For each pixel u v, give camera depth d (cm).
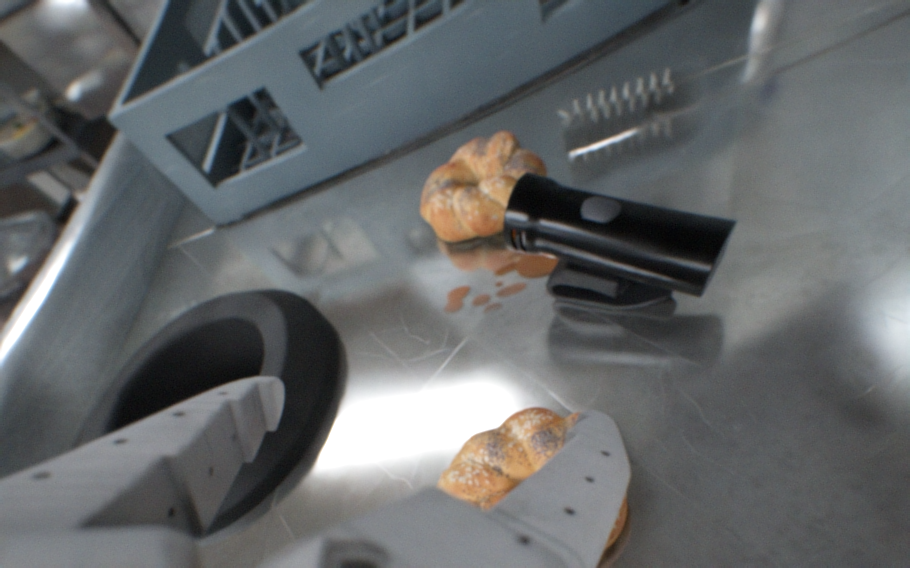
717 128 29.8
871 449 19.1
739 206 26.6
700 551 19.6
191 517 7.8
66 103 224.8
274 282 42.4
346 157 44.8
